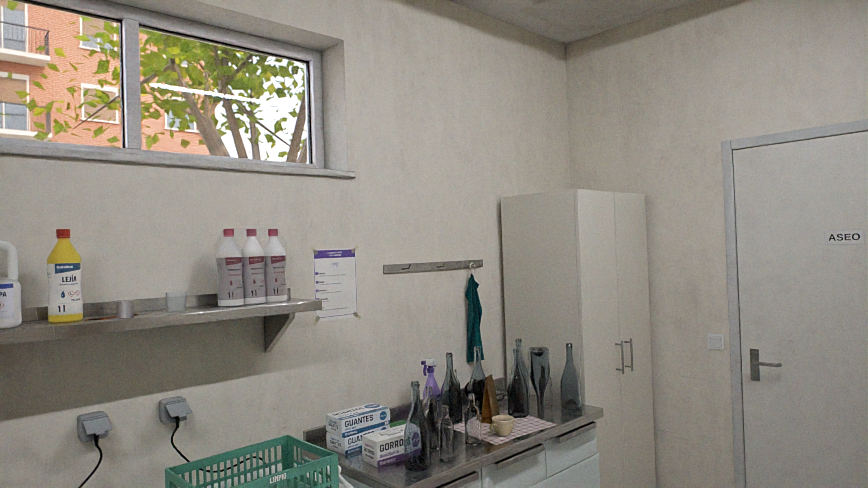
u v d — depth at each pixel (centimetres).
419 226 273.5
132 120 205.0
